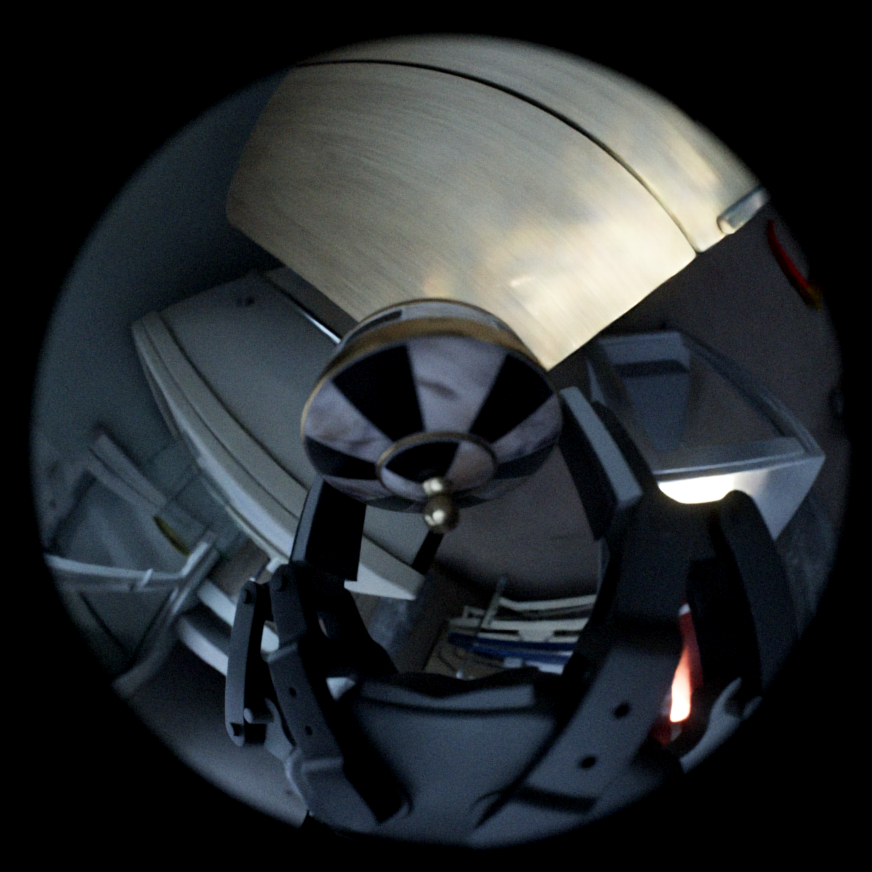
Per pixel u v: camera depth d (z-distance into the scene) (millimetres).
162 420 306
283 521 163
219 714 590
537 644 1136
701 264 337
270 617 50
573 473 63
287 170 93
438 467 55
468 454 55
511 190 86
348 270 152
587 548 1364
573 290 114
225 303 210
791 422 99
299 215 125
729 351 433
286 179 100
